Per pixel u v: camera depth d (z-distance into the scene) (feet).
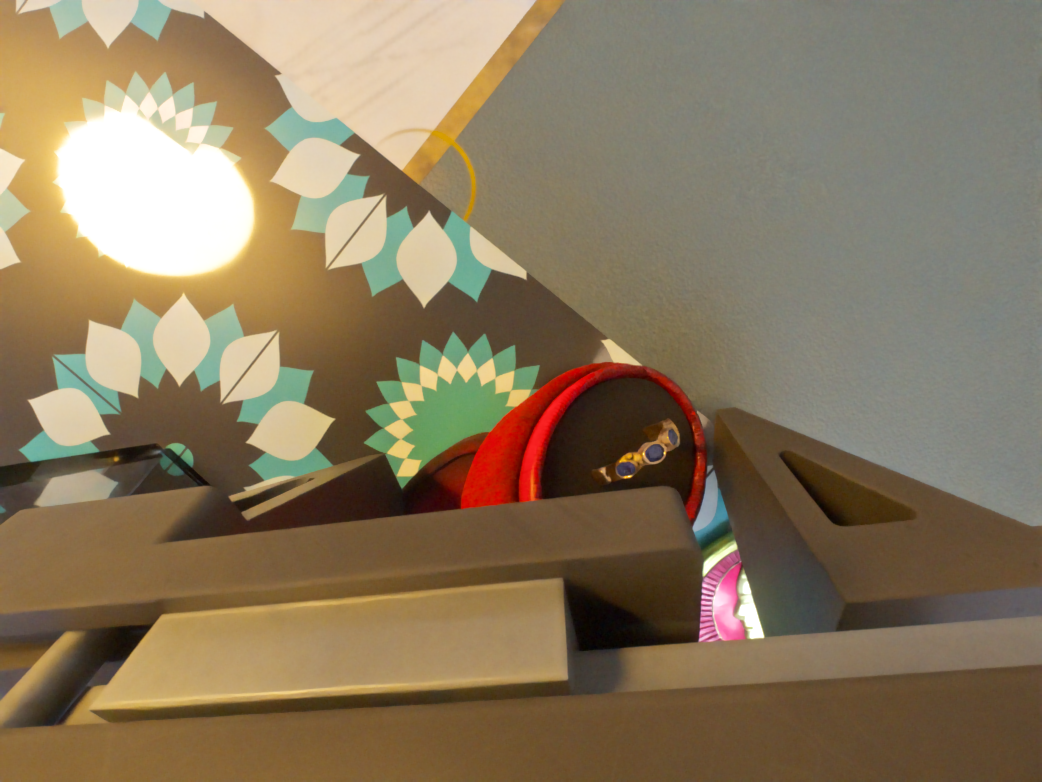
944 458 0.402
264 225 0.420
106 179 0.426
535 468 0.241
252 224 0.421
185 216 0.423
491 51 0.413
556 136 0.412
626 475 0.245
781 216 0.404
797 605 0.212
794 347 0.406
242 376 0.423
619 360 0.409
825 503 0.241
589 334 0.409
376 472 0.308
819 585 0.188
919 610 0.171
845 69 0.400
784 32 0.402
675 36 0.406
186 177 0.423
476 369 0.414
